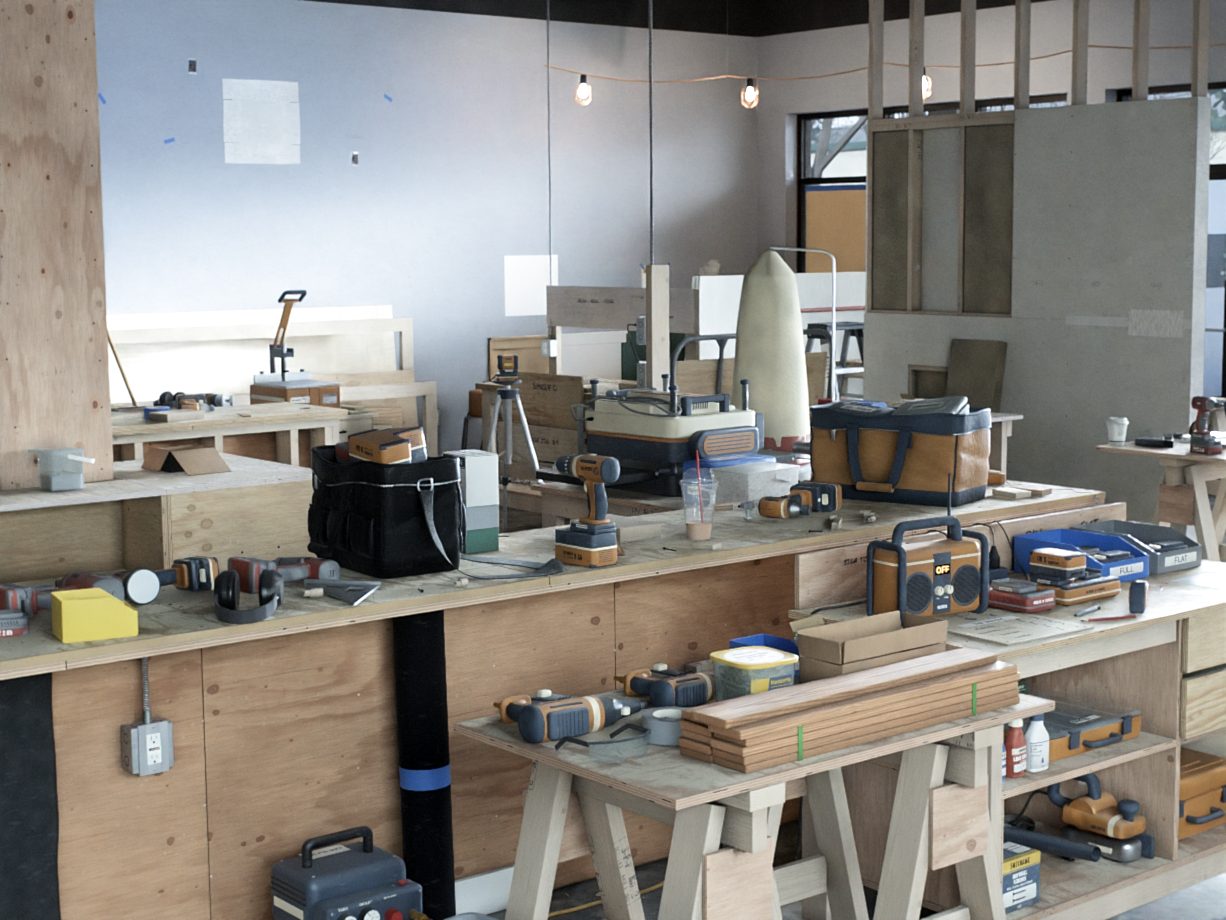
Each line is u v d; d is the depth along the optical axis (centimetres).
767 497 527.0
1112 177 1039.8
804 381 804.5
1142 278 1030.0
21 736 401.6
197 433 819.8
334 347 1299.8
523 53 1398.3
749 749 344.0
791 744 350.9
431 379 1370.7
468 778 478.9
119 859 419.4
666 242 1502.6
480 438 1402.9
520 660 486.4
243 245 1265.3
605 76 1449.2
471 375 1392.9
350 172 1313.1
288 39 1273.8
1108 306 1048.7
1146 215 1024.8
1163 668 476.6
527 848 382.1
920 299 1168.0
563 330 1444.0
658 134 1487.8
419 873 456.6
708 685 394.9
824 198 1525.7
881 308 1183.5
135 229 1215.3
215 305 1255.9
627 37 1459.7
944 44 1393.3
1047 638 436.7
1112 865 476.3
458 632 473.1
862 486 551.3
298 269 1293.4
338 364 1301.7
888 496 552.0
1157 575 514.9
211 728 431.2
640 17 1466.3
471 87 1371.4
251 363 1259.4
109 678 414.2
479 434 1402.0
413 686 452.5
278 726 442.4
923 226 1162.7
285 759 444.3
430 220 1358.6
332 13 1293.5
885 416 548.8
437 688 454.3
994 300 1113.2
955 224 1142.9
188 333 1196.2
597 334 1460.7
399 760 458.5
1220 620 479.8
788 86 1522.1
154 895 425.6
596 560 448.7
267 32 1263.3
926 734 370.2
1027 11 1084.8
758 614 539.7
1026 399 1098.3
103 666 413.0
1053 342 1079.9
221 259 1255.9
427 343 1365.8
